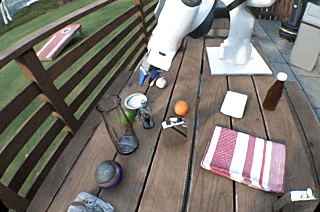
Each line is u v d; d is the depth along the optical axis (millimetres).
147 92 757
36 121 890
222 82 754
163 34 416
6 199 585
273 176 408
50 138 996
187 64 906
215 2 454
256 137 507
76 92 2113
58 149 1066
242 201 386
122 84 1368
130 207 406
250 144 492
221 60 873
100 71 1467
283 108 597
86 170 495
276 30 3043
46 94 919
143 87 789
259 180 407
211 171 453
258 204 374
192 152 1314
